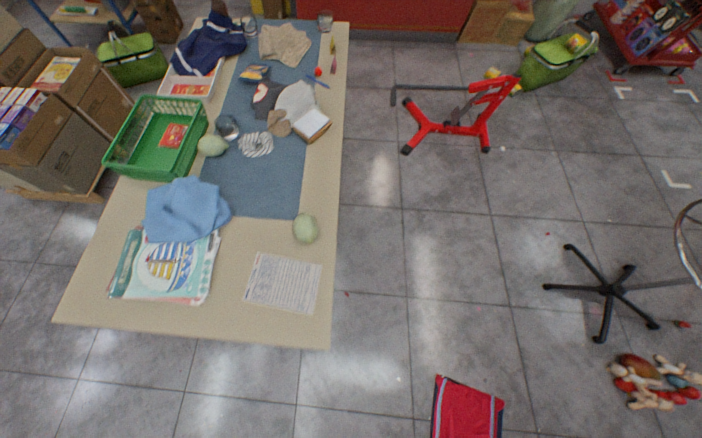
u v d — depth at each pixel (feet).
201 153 2.903
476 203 5.357
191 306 2.213
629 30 6.736
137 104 2.792
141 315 2.191
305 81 3.356
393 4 6.806
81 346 4.382
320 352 4.268
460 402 3.920
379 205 5.385
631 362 3.914
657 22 6.154
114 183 5.753
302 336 2.097
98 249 2.448
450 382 4.028
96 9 7.059
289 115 3.077
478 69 7.066
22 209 5.524
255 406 3.978
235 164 2.825
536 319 4.409
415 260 4.881
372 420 3.874
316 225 2.329
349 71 7.142
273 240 2.449
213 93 3.275
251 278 2.302
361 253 4.960
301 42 3.609
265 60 3.549
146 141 2.960
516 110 6.411
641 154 5.782
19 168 4.364
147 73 6.864
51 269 4.956
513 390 3.994
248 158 2.855
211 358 4.265
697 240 4.929
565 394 3.959
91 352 4.340
